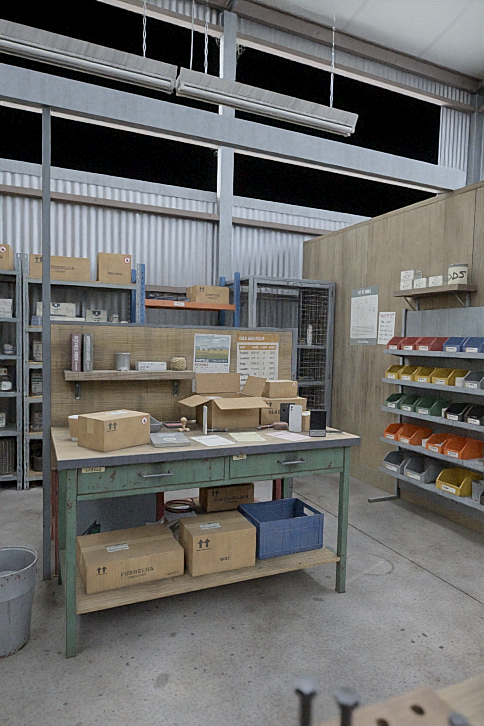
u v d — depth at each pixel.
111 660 1.978
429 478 3.602
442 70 6.444
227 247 5.237
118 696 1.781
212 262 5.294
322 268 5.255
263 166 5.467
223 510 3.307
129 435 2.124
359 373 4.668
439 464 3.632
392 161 3.358
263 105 2.959
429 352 3.504
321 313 4.975
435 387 3.453
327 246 5.166
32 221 4.519
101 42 4.667
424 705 0.584
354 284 4.737
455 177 3.611
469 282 3.495
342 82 5.822
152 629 2.195
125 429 2.104
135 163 4.883
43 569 2.600
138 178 4.899
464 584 2.679
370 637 2.175
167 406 2.829
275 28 5.400
